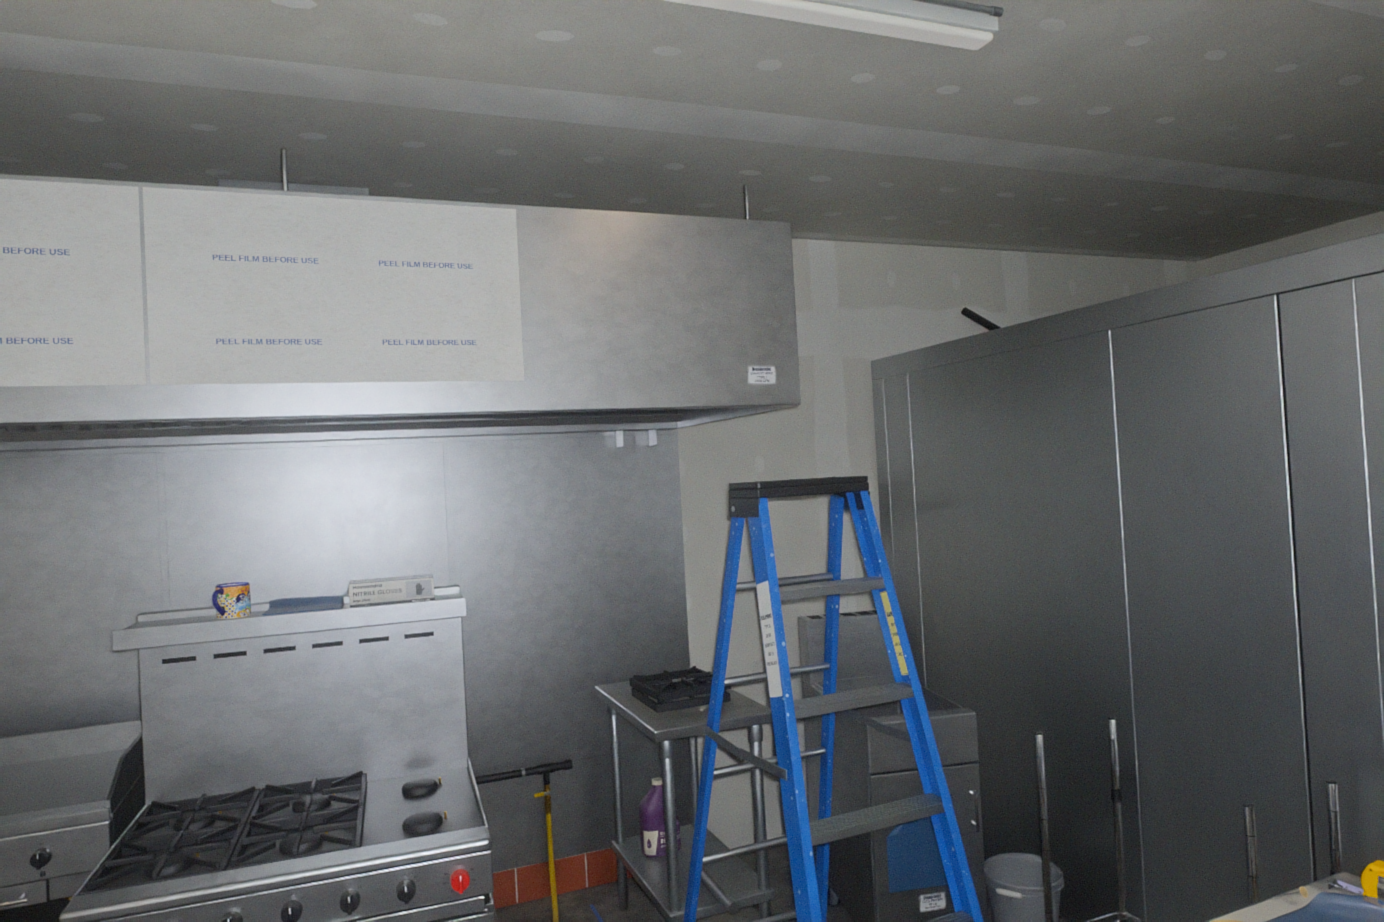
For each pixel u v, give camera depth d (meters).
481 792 3.662
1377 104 2.968
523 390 2.567
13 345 2.113
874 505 4.424
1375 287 2.239
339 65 2.317
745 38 2.293
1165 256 5.146
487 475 3.720
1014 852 3.572
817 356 4.335
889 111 2.818
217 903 1.972
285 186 2.419
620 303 2.687
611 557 3.907
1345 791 2.360
